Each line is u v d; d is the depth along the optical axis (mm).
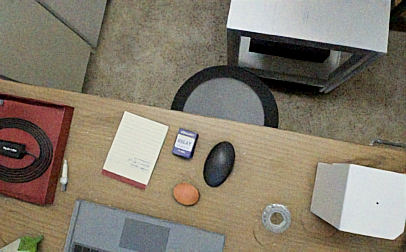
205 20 1559
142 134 757
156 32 1567
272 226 714
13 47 973
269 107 992
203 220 737
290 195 732
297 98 1494
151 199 749
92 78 1561
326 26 920
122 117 773
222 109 992
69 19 1257
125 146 756
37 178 767
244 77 1006
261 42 1275
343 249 713
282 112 1491
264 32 929
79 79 1421
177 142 719
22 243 708
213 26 1553
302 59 1352
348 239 714
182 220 740
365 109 1471
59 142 742
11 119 782
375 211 527
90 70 1566
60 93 789
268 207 730
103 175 761
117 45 1571
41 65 1136
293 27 925
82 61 1419
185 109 1000
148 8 1582
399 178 530
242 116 987
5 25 916
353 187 533
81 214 736
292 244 720
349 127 1466
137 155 752
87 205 737
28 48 1047
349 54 1501
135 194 752
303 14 928
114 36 1577
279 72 1360
